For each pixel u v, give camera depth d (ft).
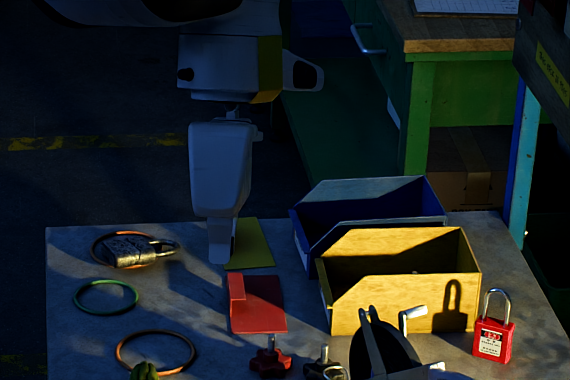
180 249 6.303
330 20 14.345
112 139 13.054
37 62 14.440
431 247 6.053
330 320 5.775
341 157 11.320
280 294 6.011
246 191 4.378
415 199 6.455
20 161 12.627
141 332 5.725
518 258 6.344
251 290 6.029
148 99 13.801
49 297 5.938
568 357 5.708
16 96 13.749
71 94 13.833
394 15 8.014
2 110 13.479
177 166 12.656
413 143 8.063
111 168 12.579
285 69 4.267
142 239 6.217
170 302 5.940
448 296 5.749
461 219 6.622
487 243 6.445
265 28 4.176
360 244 6.011
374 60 8.794
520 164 6.450
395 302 5.735
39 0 4.191
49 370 5.507
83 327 5.762
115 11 4.022
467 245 5.902
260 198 12.218
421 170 8.148
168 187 12.324
